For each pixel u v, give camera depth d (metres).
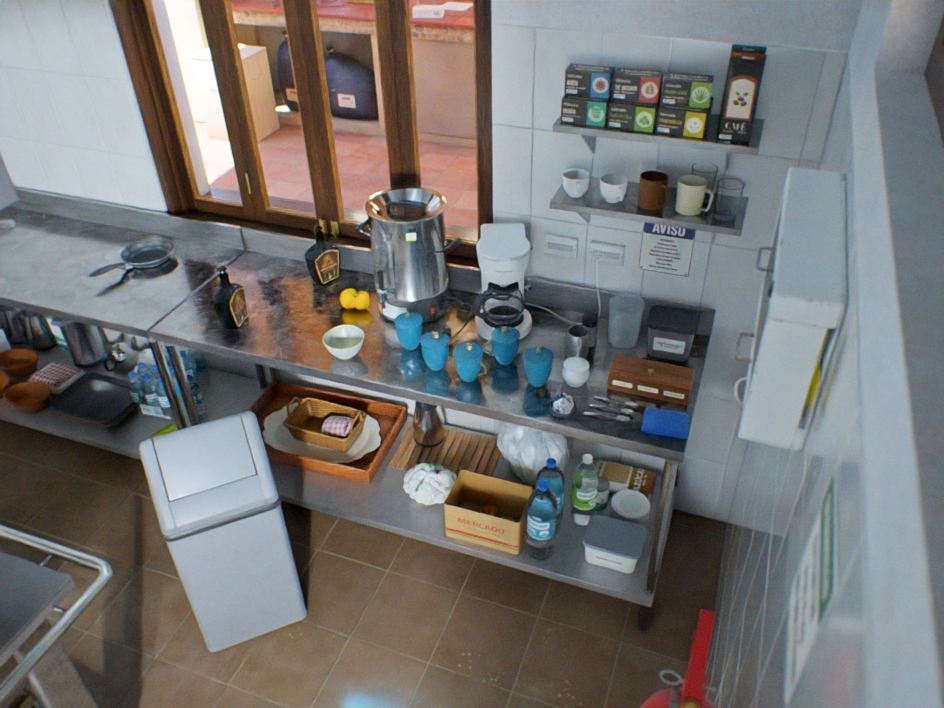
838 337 1.187
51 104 3.131
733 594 2.127
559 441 2.938
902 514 0.653
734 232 2.197
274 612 2.708
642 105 2.119
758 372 1.273
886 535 0.690
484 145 2.574
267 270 3.032
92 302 2.869
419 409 3.115
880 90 1.379
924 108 1.304
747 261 2.469
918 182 1.075
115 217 3.318
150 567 3.007
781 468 1.597
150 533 3.143
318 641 2.737
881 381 0.839
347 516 2.954
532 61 2.347
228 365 3.678
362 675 2.631
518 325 2.624
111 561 3.033
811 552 1.011
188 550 2.390
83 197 3.374
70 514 3.232
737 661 1.673
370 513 2.944
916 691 0.530
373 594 2.893
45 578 1.881
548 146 2.484
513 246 2.488
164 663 2.680
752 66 1.985
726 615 2.221
